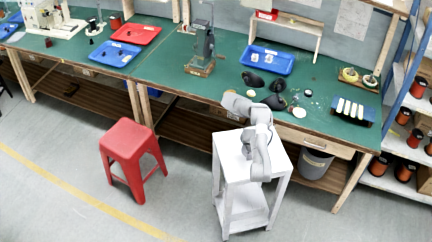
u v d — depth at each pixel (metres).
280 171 1.449
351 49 1.922
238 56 1.973
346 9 1.744
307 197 2.145
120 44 2.022
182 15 2.274
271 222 1.874
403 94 1.484
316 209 2.078
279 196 1.637
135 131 1.921
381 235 1.912
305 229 1.976
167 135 2.347
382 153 2.034
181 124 2.425
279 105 1.623
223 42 2.083
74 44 2.094
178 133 2.363
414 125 1.902
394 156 2.217
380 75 1.913
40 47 2.095
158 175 2.253
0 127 2.527
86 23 2.277
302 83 1.809
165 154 2.384
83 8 2.522
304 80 1.829
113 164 2.304
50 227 1.903
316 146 1.599
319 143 1.624
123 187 2.171
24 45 2.136
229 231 1.828
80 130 2.528
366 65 1.950
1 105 2.739
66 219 1.960
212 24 1.875
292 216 2.045
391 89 1.979
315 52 1.898
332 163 2.194
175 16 2.231
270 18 1.877
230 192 1.474
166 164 2.321
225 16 2.145
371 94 1.771
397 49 1.728
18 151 2.342
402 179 2.039
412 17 1.489
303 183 2.081
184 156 2.376
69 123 2.580
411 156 1.735
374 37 1.785
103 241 1.876
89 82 2.767
